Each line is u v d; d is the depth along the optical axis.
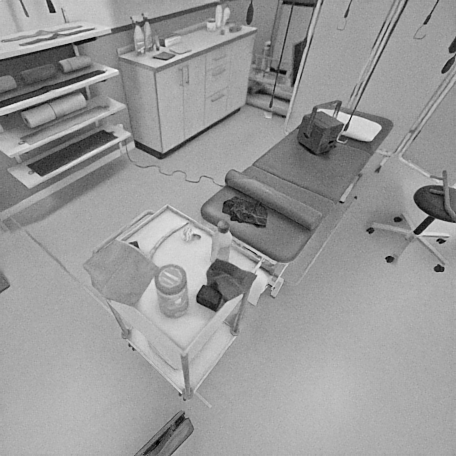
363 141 2.021
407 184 2.639
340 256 2.080
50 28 1.908
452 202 1.767
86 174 2.789
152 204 2.480
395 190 2.583
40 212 2.425
